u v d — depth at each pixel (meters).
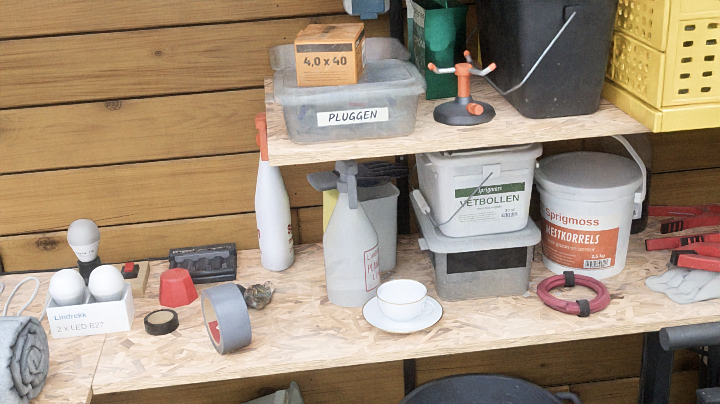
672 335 0.972
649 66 1.167
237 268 1.647
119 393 1.831
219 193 1.682
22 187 1.630
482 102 1.290
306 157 1.184
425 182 1.526
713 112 1.169
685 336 0.972
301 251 1.701
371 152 1.192
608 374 1.968
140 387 1.317
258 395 1.875
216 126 1.629
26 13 1.508
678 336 0.972
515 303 1.465
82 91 1.573
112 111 1.594
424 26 1.337
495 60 1.370
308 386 1.882
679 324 1.394
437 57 1.349
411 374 1.889
